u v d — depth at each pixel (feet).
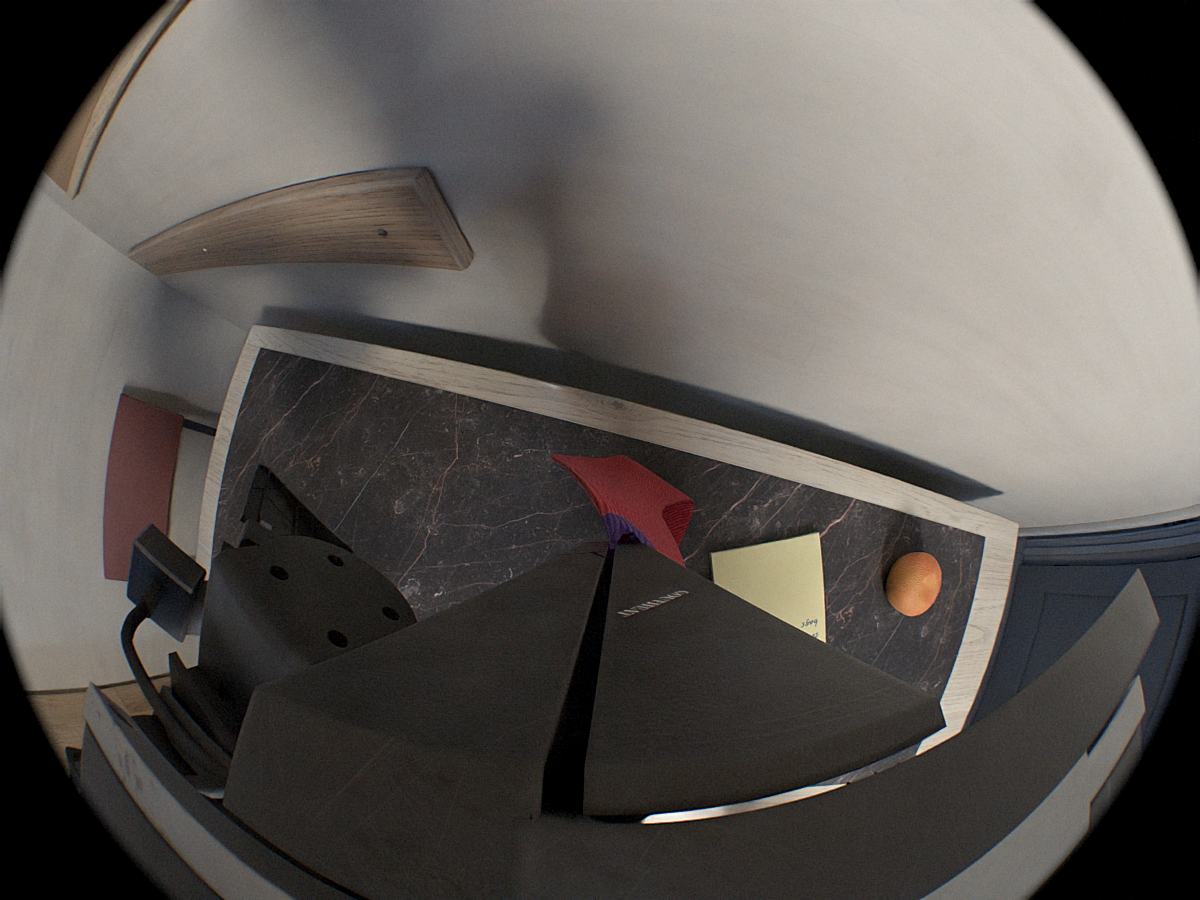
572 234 0.702
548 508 1.130
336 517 1.151
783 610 1.027
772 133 0.356
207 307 1.712
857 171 0.352
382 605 0.375
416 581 1.109
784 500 1.103
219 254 0.813
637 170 0.499
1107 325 0.211
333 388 1.228
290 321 1.718
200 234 0.663
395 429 1.190
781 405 1.251
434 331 1.449
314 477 1.178
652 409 1.167
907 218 0.379
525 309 1.090
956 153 0.230
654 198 0.552
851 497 1.093
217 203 0.596
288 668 0.219
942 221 0.344
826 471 1.113
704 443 1.143
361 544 1.134
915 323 0.587
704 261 0.679
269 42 0.174
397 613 0.383
